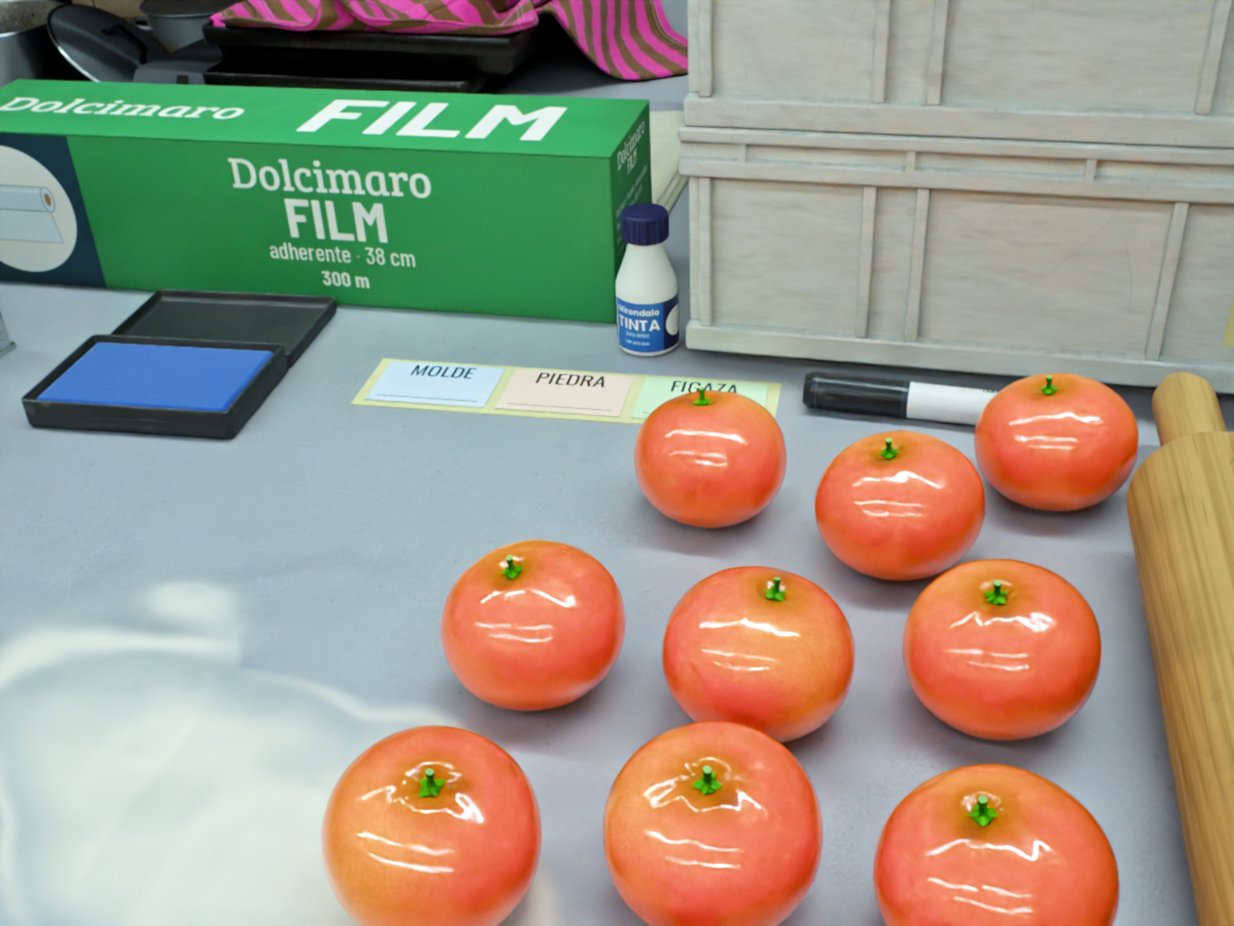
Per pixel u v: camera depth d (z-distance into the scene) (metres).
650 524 0.567
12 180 0.772
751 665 0.424
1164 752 0.444
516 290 0.733
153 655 0.508
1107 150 0.576
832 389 0.630
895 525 0.497
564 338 0.717
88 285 0.800
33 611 0.534
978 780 0.369
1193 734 0.392
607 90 1.090
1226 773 0.369
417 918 0.364
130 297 0.785
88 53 2.493
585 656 0.449
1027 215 0.609
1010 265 0.623
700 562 0.543
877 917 0.393
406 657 0.501
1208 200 0.576
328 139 0.720
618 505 0.580
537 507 0.582
